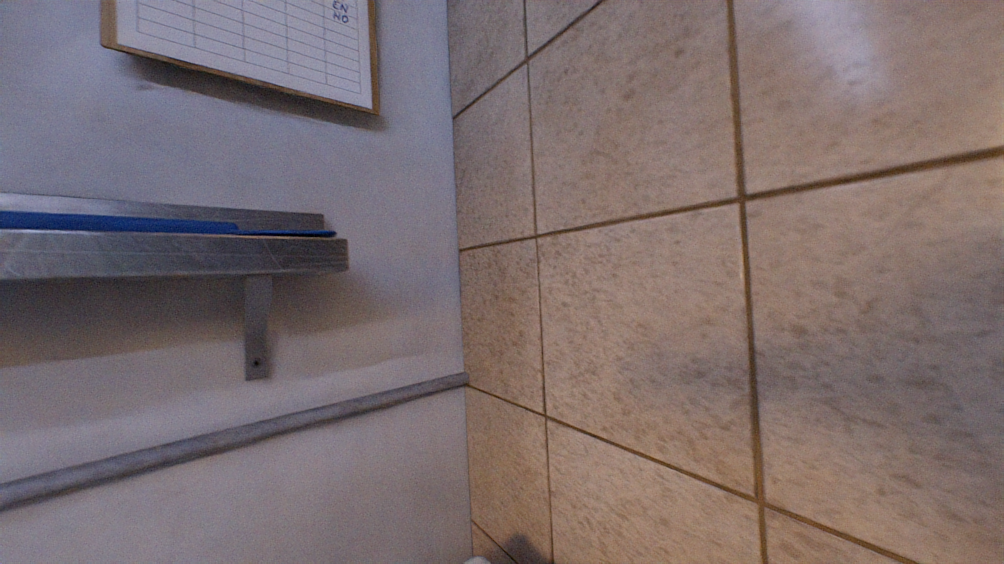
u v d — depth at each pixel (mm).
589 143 322
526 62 390
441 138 510
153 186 321
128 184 311
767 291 218
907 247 172
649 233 278
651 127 275
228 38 340
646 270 281
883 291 179
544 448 382
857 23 184
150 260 235
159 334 319
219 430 342
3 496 250
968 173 157
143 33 303
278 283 377
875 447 183
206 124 346
